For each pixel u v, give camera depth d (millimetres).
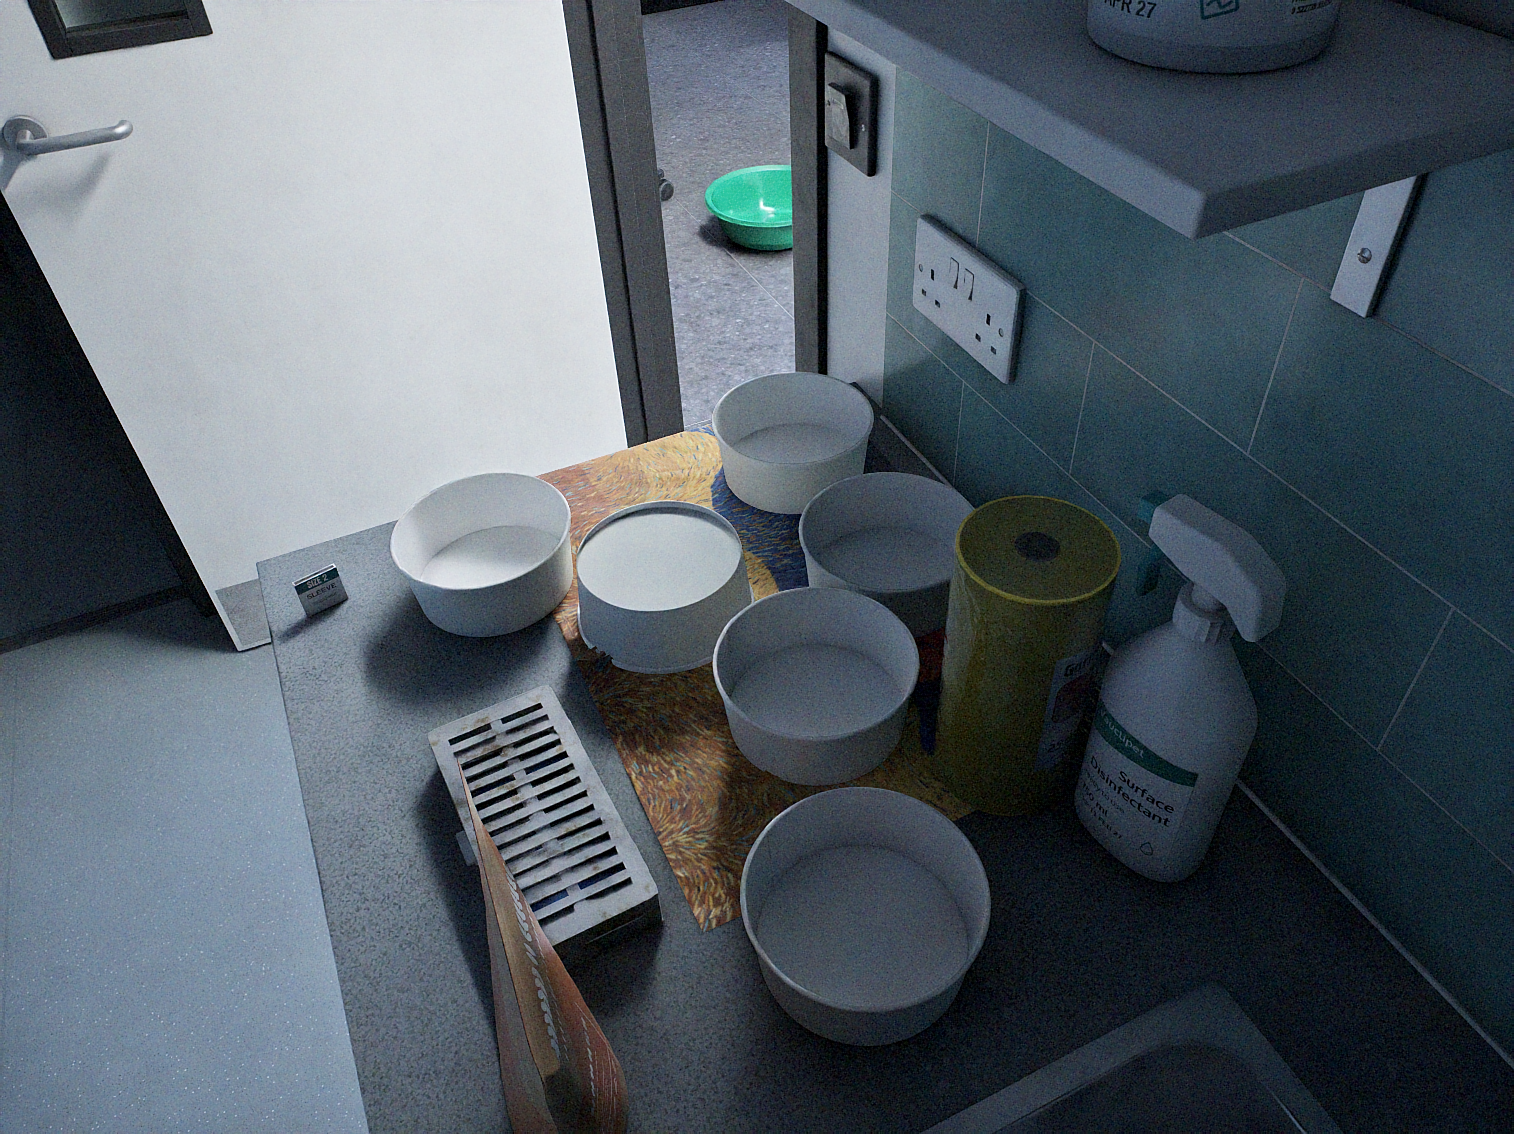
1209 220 382
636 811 799
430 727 863
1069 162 431
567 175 1880
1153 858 724
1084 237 764
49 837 1908
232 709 2106
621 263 2080
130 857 1872
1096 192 739
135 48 1530
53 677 2185
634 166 1976
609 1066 615
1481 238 510
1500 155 490
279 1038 1633
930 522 984
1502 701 577
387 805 811
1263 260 629
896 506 989
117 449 2003
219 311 1790
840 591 864
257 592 2138
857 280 1114
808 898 733
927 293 964
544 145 1834
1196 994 683
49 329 1847
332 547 1025
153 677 2175
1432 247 533
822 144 1079
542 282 1981
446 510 994
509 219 1887
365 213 1787
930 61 495
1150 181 394
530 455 2195
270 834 1896
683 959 714
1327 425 624
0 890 1835
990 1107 639
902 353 1060
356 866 774
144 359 1789
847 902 730
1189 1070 678
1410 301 553
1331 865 736
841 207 1095
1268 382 654
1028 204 810
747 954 715
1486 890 625
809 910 726
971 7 527
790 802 798
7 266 3495
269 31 1581
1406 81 439
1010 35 496
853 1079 655
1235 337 667
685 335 3037
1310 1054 655
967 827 779
